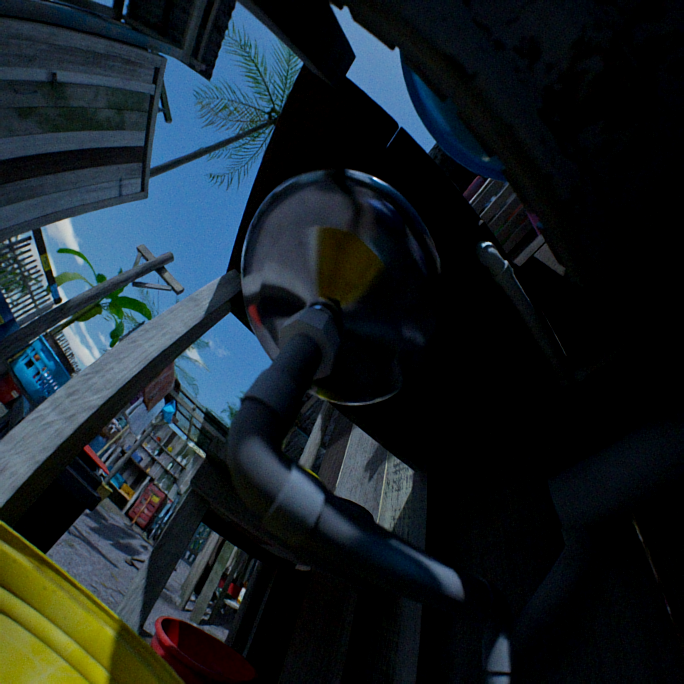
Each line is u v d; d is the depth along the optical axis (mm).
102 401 179
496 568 276
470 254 307
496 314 337
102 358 196
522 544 268
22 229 762
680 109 63
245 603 675
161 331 267
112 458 3362
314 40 152
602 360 258
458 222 291
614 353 245
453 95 139
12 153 519
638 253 117
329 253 241
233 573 1665
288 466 144
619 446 167
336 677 273
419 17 100
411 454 496
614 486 152
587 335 299
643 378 140
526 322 275
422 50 121
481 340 366
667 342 128
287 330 228
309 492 137
